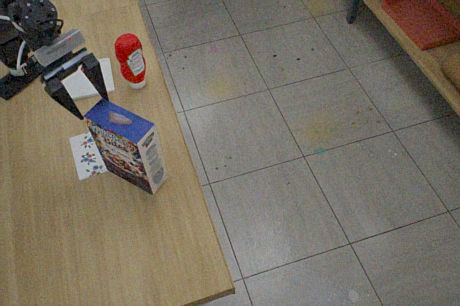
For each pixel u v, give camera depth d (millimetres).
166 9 2684
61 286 917
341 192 1911
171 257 948
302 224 1826
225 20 2611
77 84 1245
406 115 2154
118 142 921
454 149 2029
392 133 2092
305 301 1644
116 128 900
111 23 1413
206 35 2537
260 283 1687
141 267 937
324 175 1963
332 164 1997
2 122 1182
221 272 926
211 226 988
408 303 1630
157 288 910
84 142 1136
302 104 2213
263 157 2029
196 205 1020
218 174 1980
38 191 1053
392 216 1839
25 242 977
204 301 913
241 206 1882
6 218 1013
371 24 2557
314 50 2441
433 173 1957
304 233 1802
